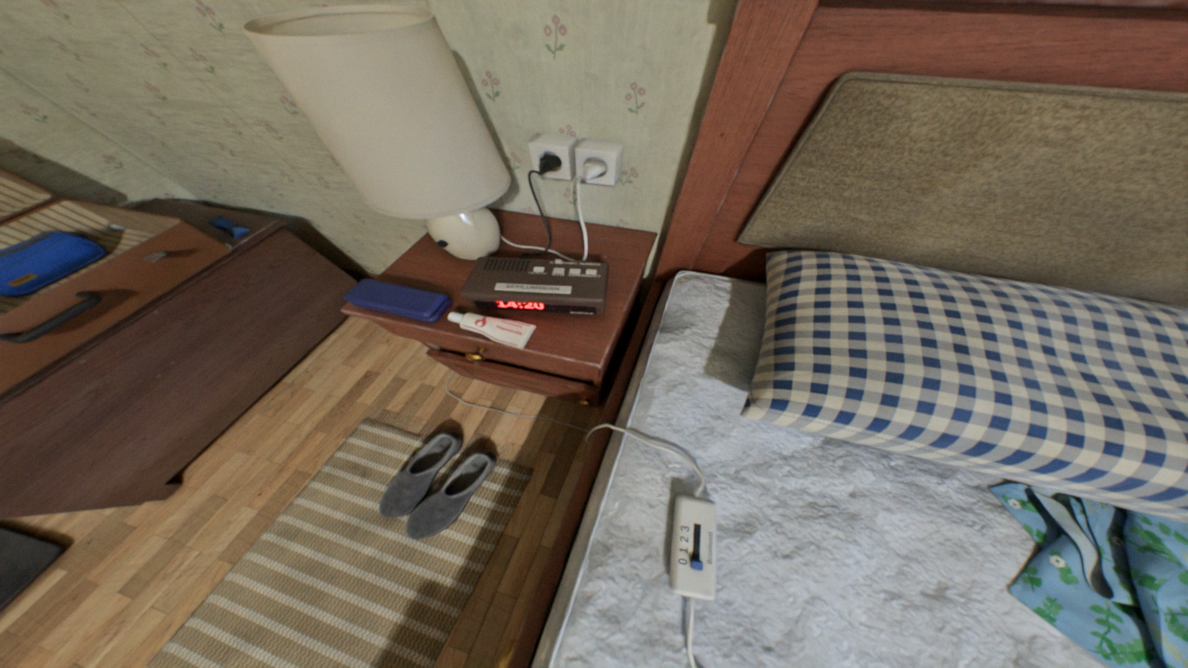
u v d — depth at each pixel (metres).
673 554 0.331
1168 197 0.335
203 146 0.737
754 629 0.309
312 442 0.895
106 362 0.637
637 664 0.296
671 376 0.476
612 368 0.860
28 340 0.508
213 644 0.647
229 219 0.819
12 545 0.735
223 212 0.838
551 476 0.839
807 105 0.353
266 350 0.904
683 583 0.313
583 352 0.464
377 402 0.966
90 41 0.542
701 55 0.359
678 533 0.339
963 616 0.313
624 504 0.377
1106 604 0.311
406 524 0.738
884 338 0.346
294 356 0.984
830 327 0.375
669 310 0.564
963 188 0.381
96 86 0.639
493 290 0.453
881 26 0.284
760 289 0.587
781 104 0.358
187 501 0.807
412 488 0.769
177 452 0.792
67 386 0.602
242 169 0.786
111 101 0.670
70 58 0.588
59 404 0.600
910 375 0.319
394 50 0.275
